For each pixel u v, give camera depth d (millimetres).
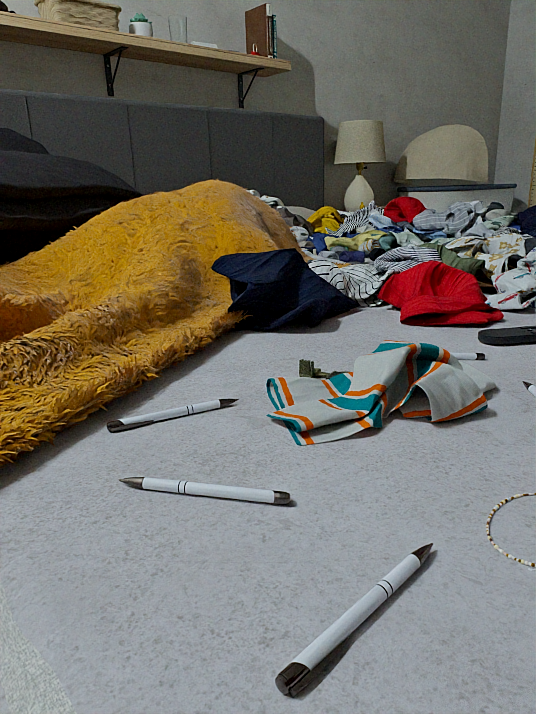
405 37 2925
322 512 373
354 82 2738
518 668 249
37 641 275
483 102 3577
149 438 492
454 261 1069
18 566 328
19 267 917
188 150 2074
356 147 2524
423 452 452
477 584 302
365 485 405
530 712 228
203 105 2192
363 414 501
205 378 644
